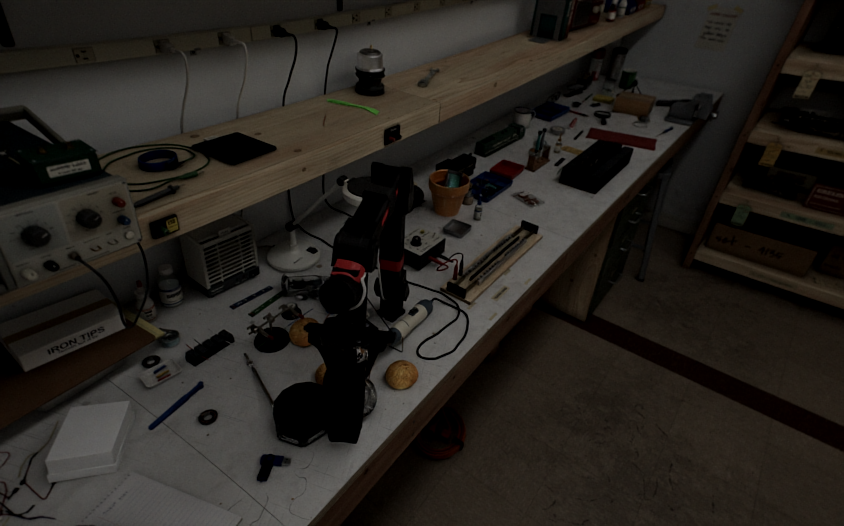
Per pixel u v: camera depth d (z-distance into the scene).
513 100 2.794
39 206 0.787
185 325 1.341
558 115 2.785
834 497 2.173
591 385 2.501
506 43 2.349
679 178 3.612
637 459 2.204
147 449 1.064
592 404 2.410
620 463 2.181
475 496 2.011
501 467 2.115
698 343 2.805
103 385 1.183
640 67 3.477
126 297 1.389
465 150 2.376
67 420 1.045
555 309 2.937
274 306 1.418
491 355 2.558
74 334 1.140
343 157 1.374
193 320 1.357
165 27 1.225
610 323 2.876
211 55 1.330
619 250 2.804
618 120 2.814
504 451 2.173
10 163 0.873
